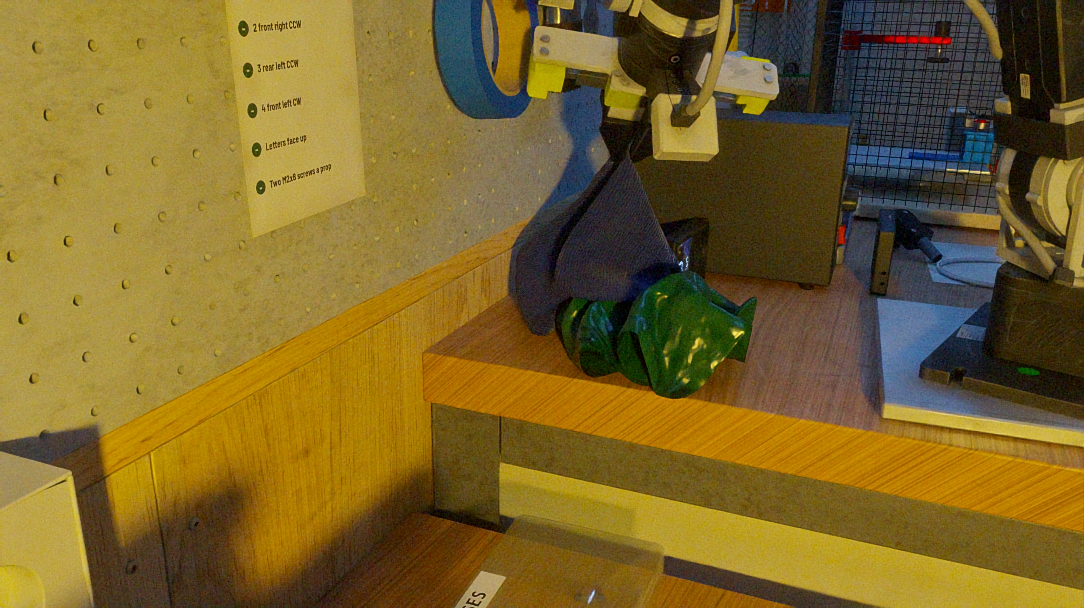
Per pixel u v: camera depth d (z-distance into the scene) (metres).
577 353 0.591
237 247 0.449
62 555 0.318
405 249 0.605
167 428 0.419
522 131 0.762
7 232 0.331
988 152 1.103
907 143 4.377
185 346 0.424
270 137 0.456
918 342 0.648
